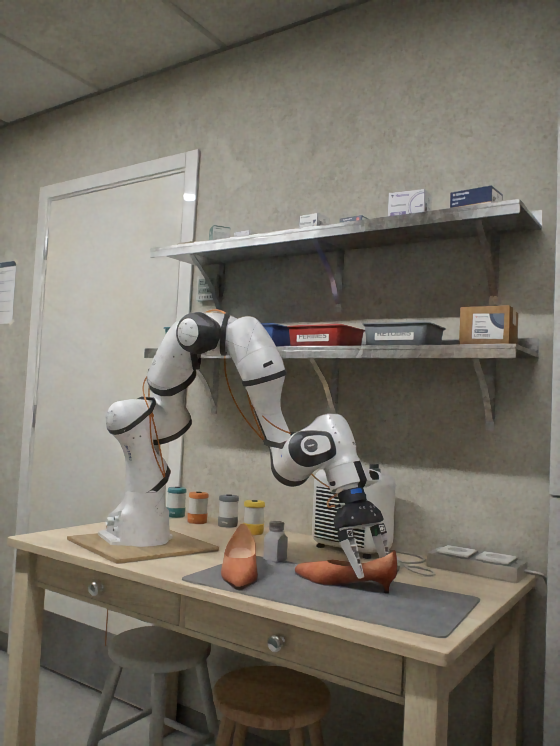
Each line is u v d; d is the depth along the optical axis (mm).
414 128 1915
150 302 2484
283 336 1968
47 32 2304
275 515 2091
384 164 1963
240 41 2299
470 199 1640
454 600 1366
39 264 2878
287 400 2098
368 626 1186
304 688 1599
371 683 1181
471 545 1731
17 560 1768
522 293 1705
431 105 1890
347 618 1226
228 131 2326
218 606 1392
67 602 2626
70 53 2439
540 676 1611
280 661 1296
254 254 2130
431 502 1802
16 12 2190
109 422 1678
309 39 2155
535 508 1647
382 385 1912
